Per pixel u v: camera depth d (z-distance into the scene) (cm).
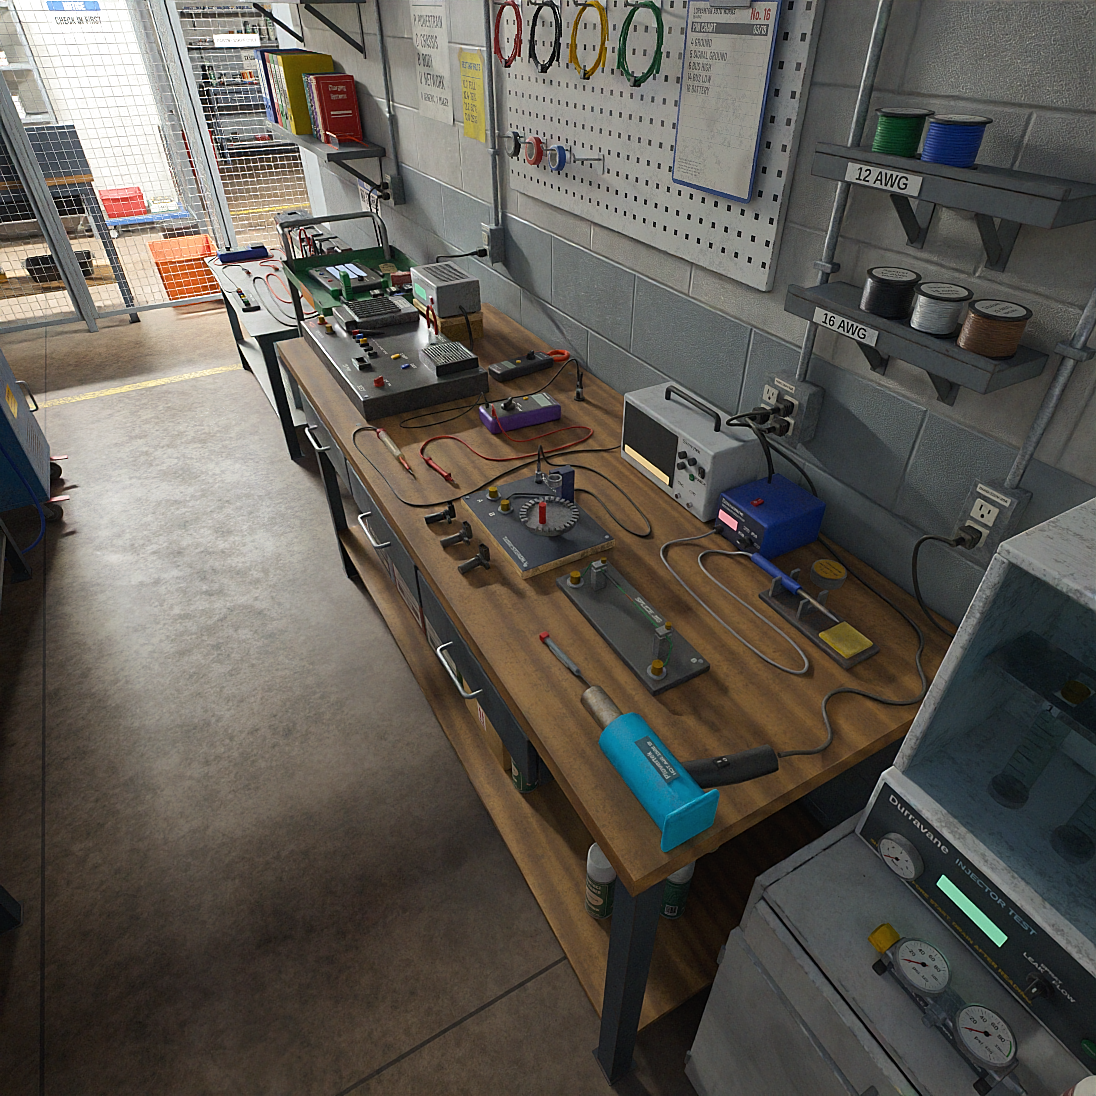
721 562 132.6
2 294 441.9
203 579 268.0
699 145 132.6
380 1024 151.7
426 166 259.1
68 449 345.5
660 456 147.1
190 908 171.2
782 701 106.5
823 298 108.4
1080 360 89.5
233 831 187.0
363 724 214.4
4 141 397.1
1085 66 81.8
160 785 198.0
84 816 190.5
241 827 187.9
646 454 151.5
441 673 206.6
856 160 96.8
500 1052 147.7
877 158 94.0
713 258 141.5
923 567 122.5
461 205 242.9
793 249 126.1
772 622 119.9
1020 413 100.2
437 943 164.7
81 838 185.5
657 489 152.3
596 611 119.8
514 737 120.1
